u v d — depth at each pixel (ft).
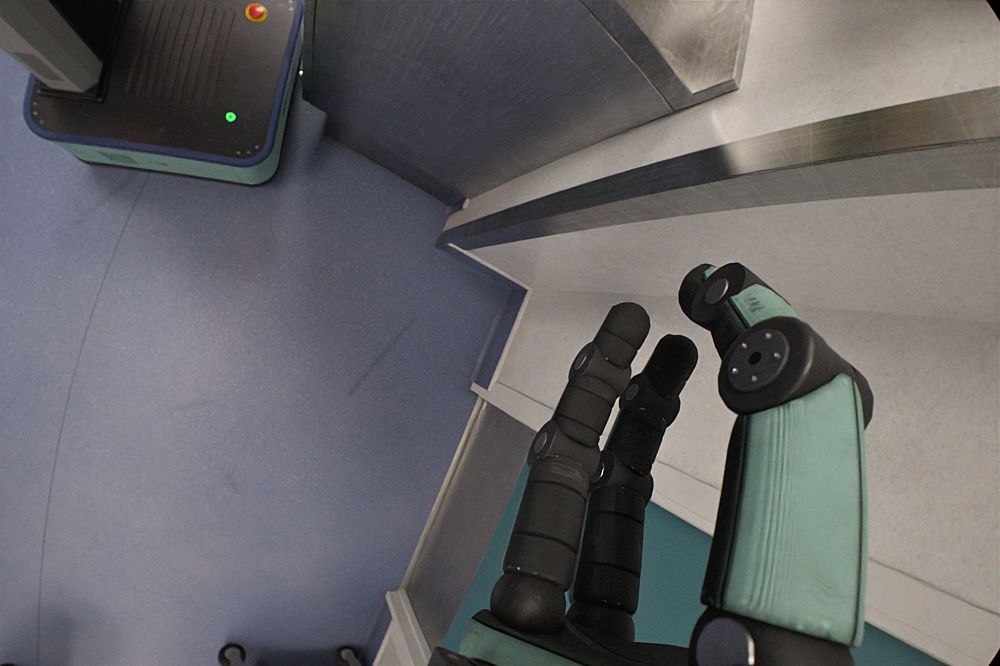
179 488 2.874
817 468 0.168
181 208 2.618
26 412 2.114
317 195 3.194
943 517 0.902
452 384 4.233
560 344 3.305
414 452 4.111
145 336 2.609
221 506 3.095
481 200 3.196
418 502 4.232
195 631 3.010
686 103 1.379
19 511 2.091
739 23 1.191
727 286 0.334
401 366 3.886
